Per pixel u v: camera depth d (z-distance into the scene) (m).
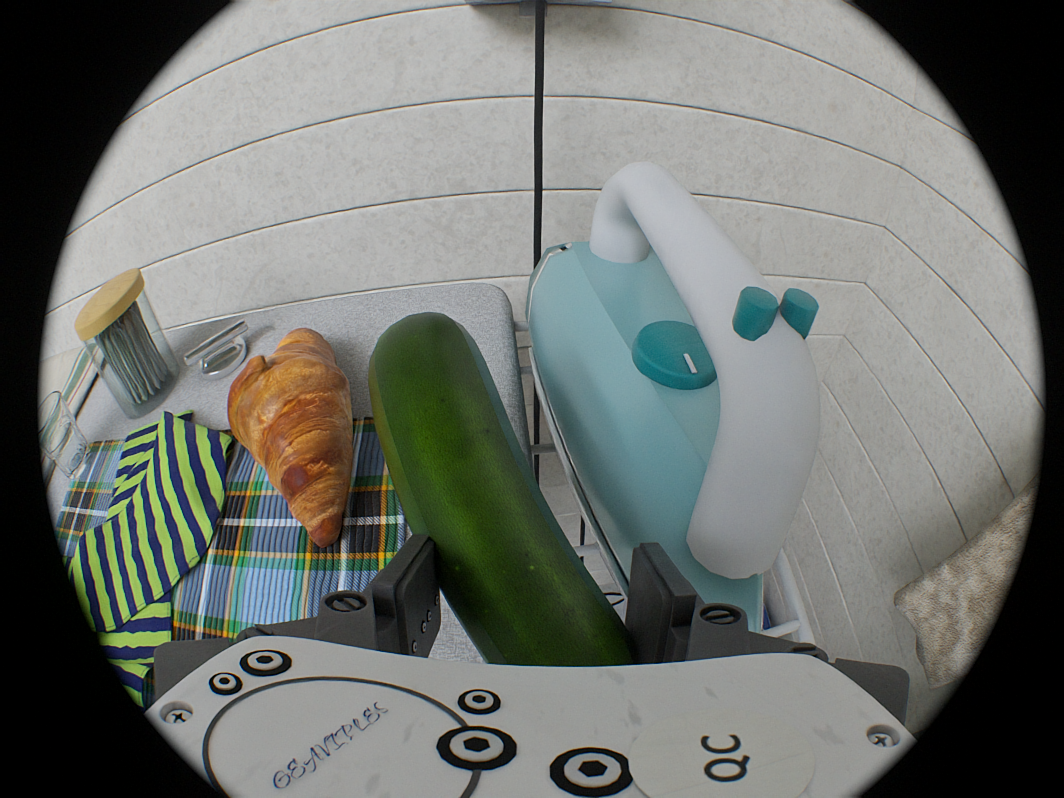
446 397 0.141
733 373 0.124
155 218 0.313
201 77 0.230
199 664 0.056
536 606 0.110
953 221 0.307
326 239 0.389
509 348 0.299
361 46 0.263
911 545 0.422
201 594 0.165
